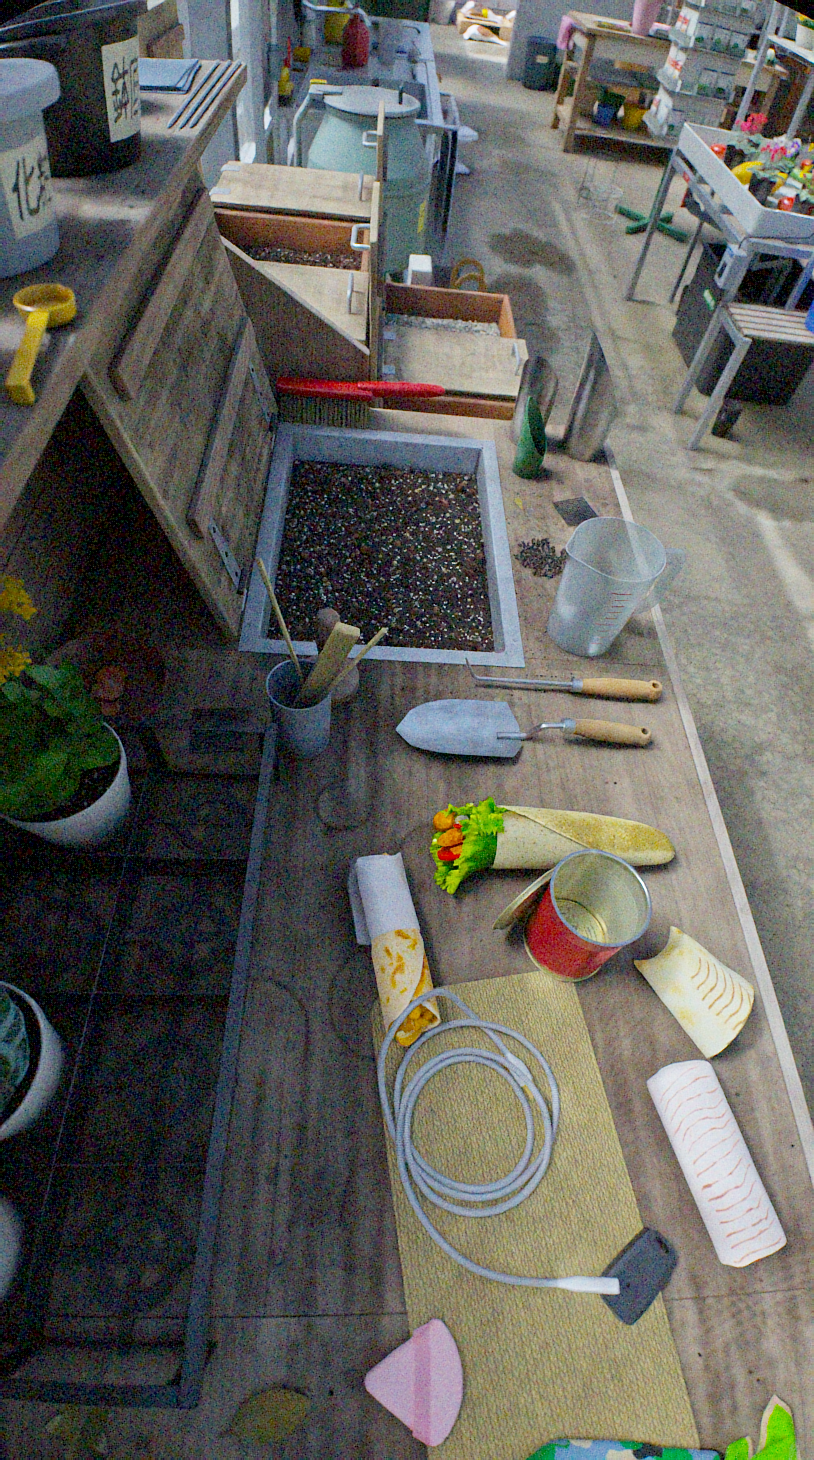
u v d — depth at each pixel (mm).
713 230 4108
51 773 519
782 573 2266
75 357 376
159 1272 485
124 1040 568
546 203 4034
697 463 2588
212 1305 478
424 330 1594
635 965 639
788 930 1541
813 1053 1392
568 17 4270
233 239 1421
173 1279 481
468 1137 552
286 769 731
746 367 2775
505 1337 482
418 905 662
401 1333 480
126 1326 462
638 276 3264
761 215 2192
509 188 4117
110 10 420
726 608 2137
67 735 577
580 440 1091
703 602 2141
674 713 835
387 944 589
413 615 940
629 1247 510
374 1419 451
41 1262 454
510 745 776
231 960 614
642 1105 583
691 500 2446
